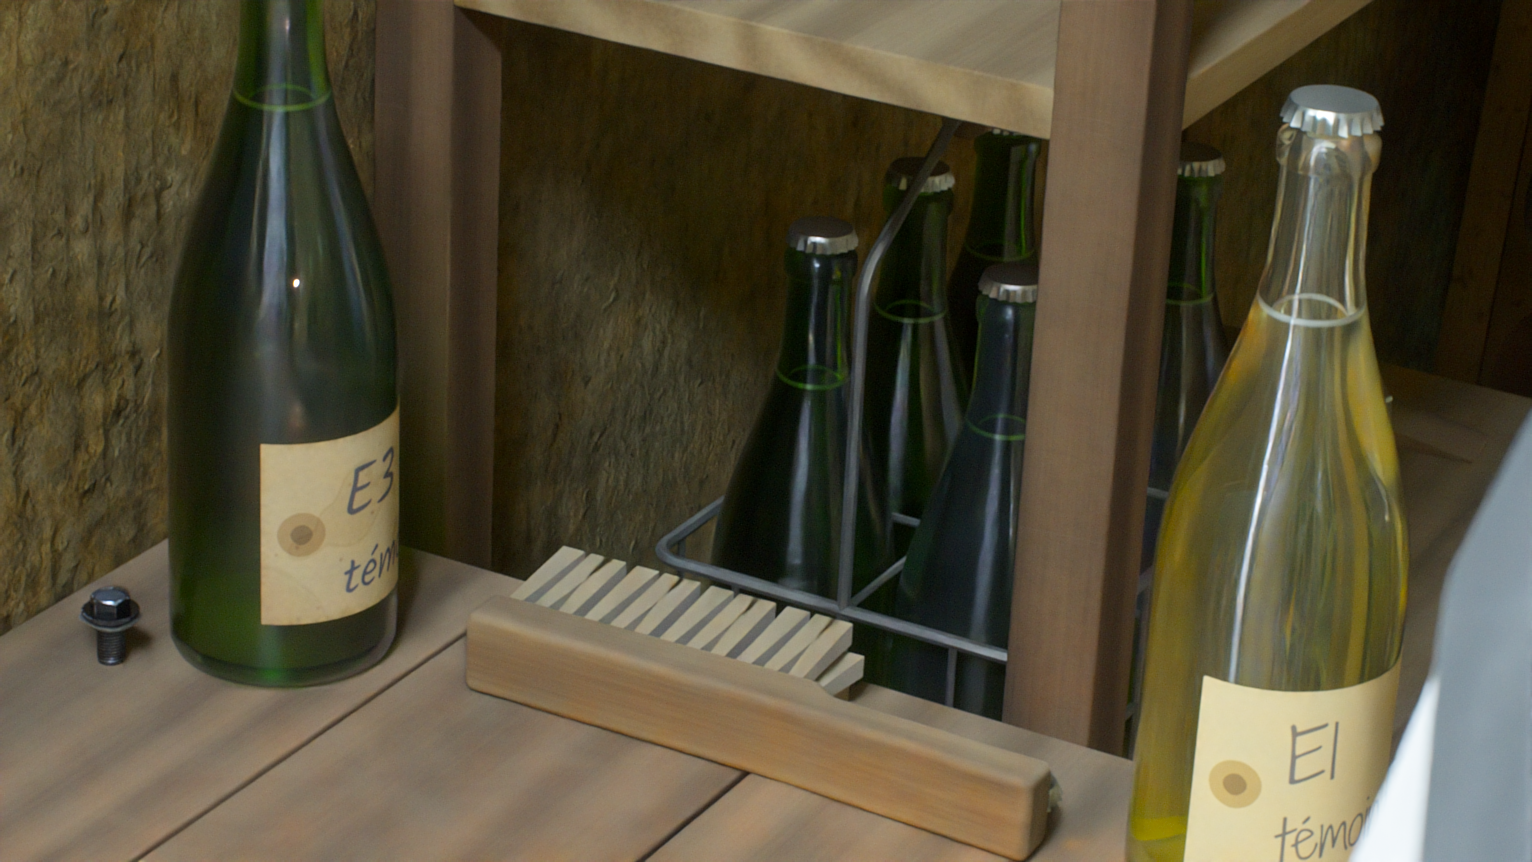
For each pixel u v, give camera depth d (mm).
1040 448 1592
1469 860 222
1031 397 1586
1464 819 229
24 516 1548
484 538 1790
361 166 1707
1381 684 1346
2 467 1529
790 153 2070
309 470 1477
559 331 1897
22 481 1542
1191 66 1568
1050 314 1569
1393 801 281
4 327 1509
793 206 2088
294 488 1478
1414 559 2232
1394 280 3066
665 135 1946
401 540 1771
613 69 1885
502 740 1488
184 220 1597
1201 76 1564
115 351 1575
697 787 1463
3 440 1525
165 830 1414
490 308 1746
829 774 1453
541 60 1823
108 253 1556
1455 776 237
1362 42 2864
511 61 1799
